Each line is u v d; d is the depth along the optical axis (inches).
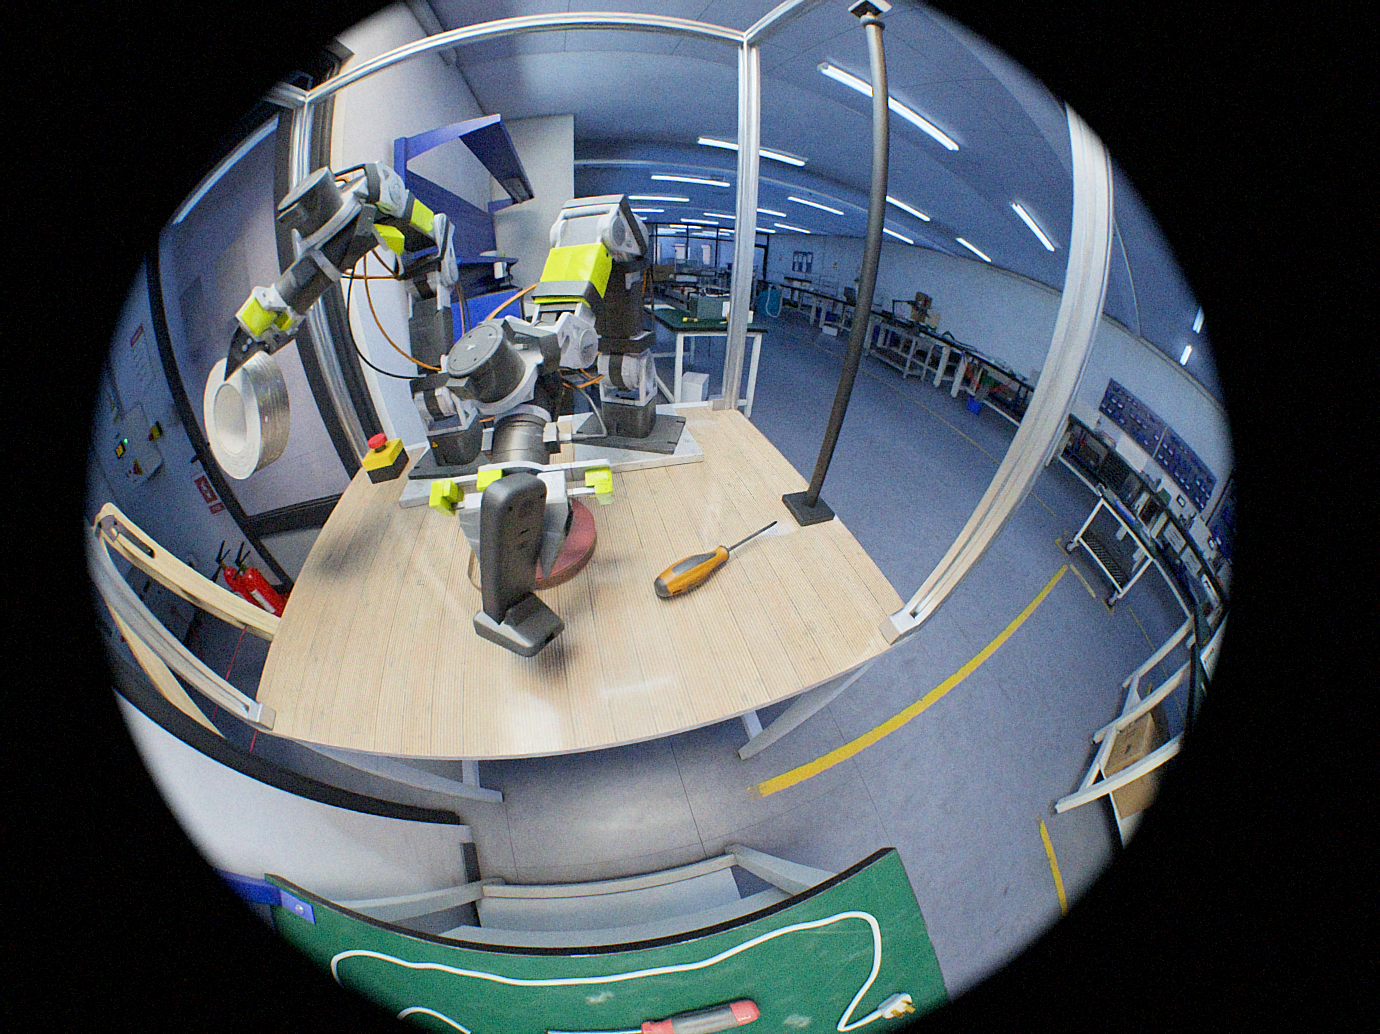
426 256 13.47
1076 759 18.17
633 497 19.55
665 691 11.31
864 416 112.86
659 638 12.99
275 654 9.46
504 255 69.95
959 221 92.49
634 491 19.96
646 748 36.72
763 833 27.46
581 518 16.89
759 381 132.30
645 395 20.88
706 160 111.58
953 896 12.50
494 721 9.95
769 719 39.26
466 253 58.29
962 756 29.25
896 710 37.63
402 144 17.81
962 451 99.14
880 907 5.18
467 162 45.88
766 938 5.16
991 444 108.11
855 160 74.71
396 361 33.63
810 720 38.57
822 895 6.40
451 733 9.30
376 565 14.92
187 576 10.01
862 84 25.25
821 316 247.76
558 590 14.61
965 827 20.49
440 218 12.03
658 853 26.14
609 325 17.73
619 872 24.04
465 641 12.31
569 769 33.97
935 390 155.96
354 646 11.15
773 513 18.65
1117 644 30.11
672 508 18.87
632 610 13.97
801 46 19.05
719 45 24.02
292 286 5.88
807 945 4.61
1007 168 27.34
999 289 143.58
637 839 27.50
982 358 119.14
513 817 28.06
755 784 32.57
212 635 31.44
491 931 8.91
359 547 15.80
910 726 35.25
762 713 40.00
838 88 31.22
